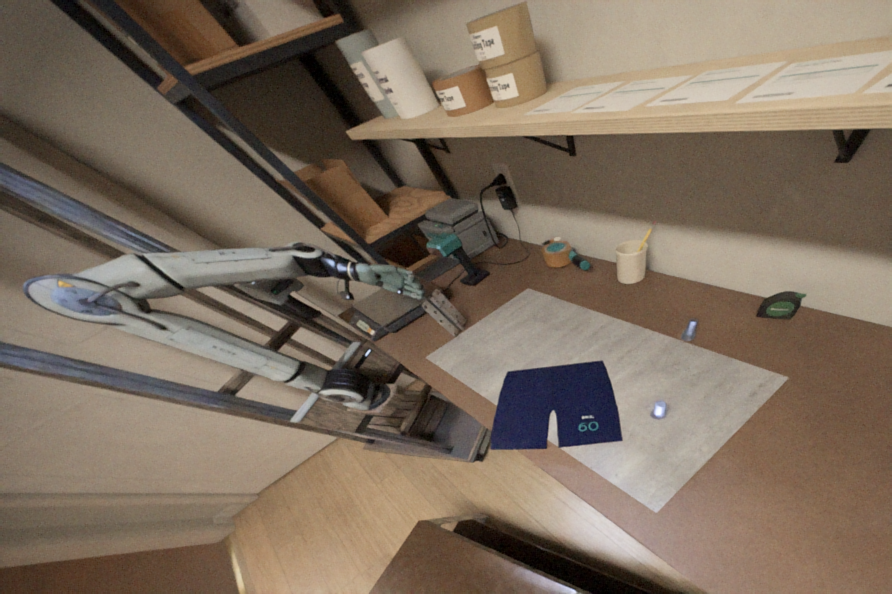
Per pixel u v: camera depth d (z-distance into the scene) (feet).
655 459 1.541
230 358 2.009
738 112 0.862
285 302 2.504
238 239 3.145
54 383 3.024
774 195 1.500
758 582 1.181
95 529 4.034
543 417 1.817
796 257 1.704
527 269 2.850
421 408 4.620
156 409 3.718
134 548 4.294
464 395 2.096
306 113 2.873
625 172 1.862
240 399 2.407
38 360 1.665
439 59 1.933
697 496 1.406
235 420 4.430
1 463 3.159
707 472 1.457
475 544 2.949
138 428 3.728
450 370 2.264
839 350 1.674
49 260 2.600
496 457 4.974
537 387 1.973
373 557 4.457
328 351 4.761
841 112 0.748
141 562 5.318
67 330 2.921
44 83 2.039
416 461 5.276
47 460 3.378
